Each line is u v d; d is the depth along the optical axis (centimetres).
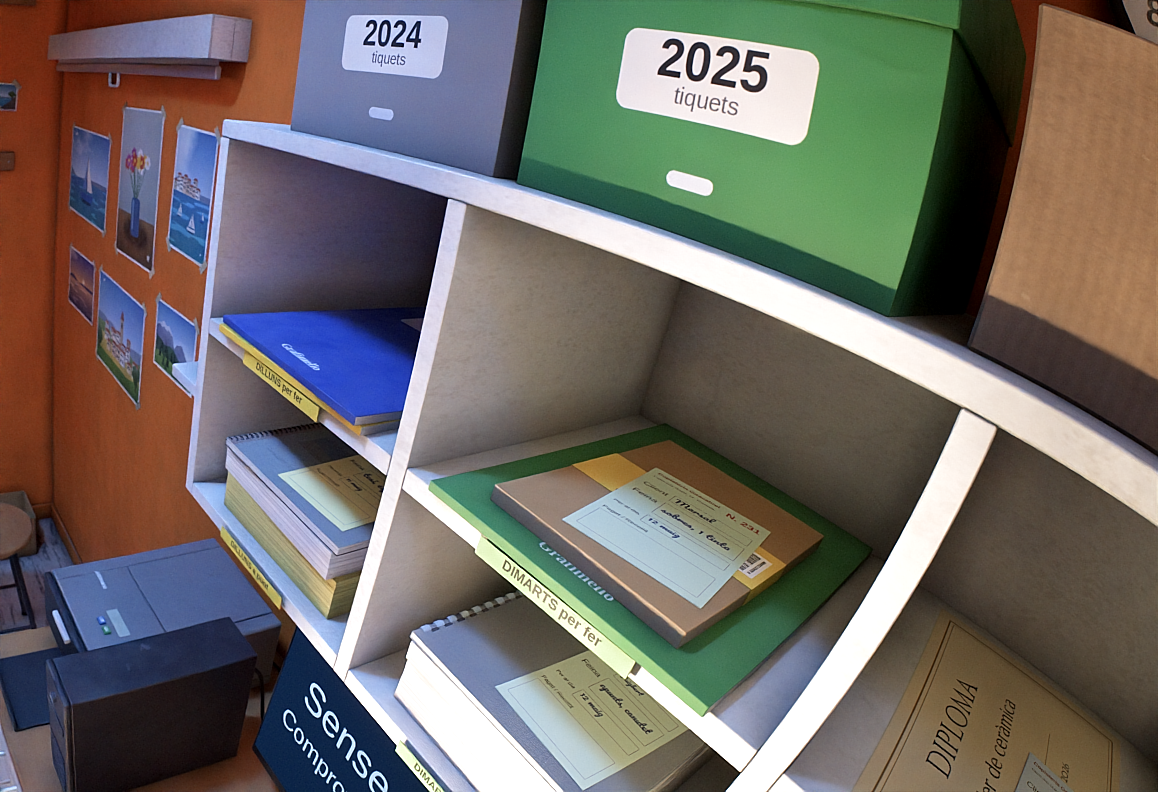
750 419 52.7
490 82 41.6
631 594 34.9
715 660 31.2
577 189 37.0
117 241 202.2
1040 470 29.0
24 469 305.3
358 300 83.9
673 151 30.9
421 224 83.2
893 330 20.4
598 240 33.6
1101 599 23.2
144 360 192.3
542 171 39.2
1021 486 30.4
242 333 68.6
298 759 92.9
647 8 30.3
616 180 34.5
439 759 49.9
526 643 51.7
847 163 22.5
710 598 34.1
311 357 63.5
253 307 77.7
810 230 24.8
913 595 36.9
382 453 52.1
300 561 67.6
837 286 23.9
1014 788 19.5
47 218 262.5
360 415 53.4
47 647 132.9
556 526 40.4
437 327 45.5
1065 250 14.9
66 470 287.6
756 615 34.5
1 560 288.5
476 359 48.3
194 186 153.2
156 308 180.7
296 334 68.8
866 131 21.4
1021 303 17.1
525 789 42.4
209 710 103.1
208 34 122.2
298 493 68.3
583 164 36.4
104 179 207.7
